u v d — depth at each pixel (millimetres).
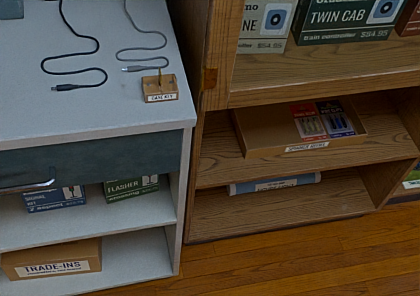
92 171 912
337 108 1470
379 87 1055
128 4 989
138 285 1571
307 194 1692
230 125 1407
